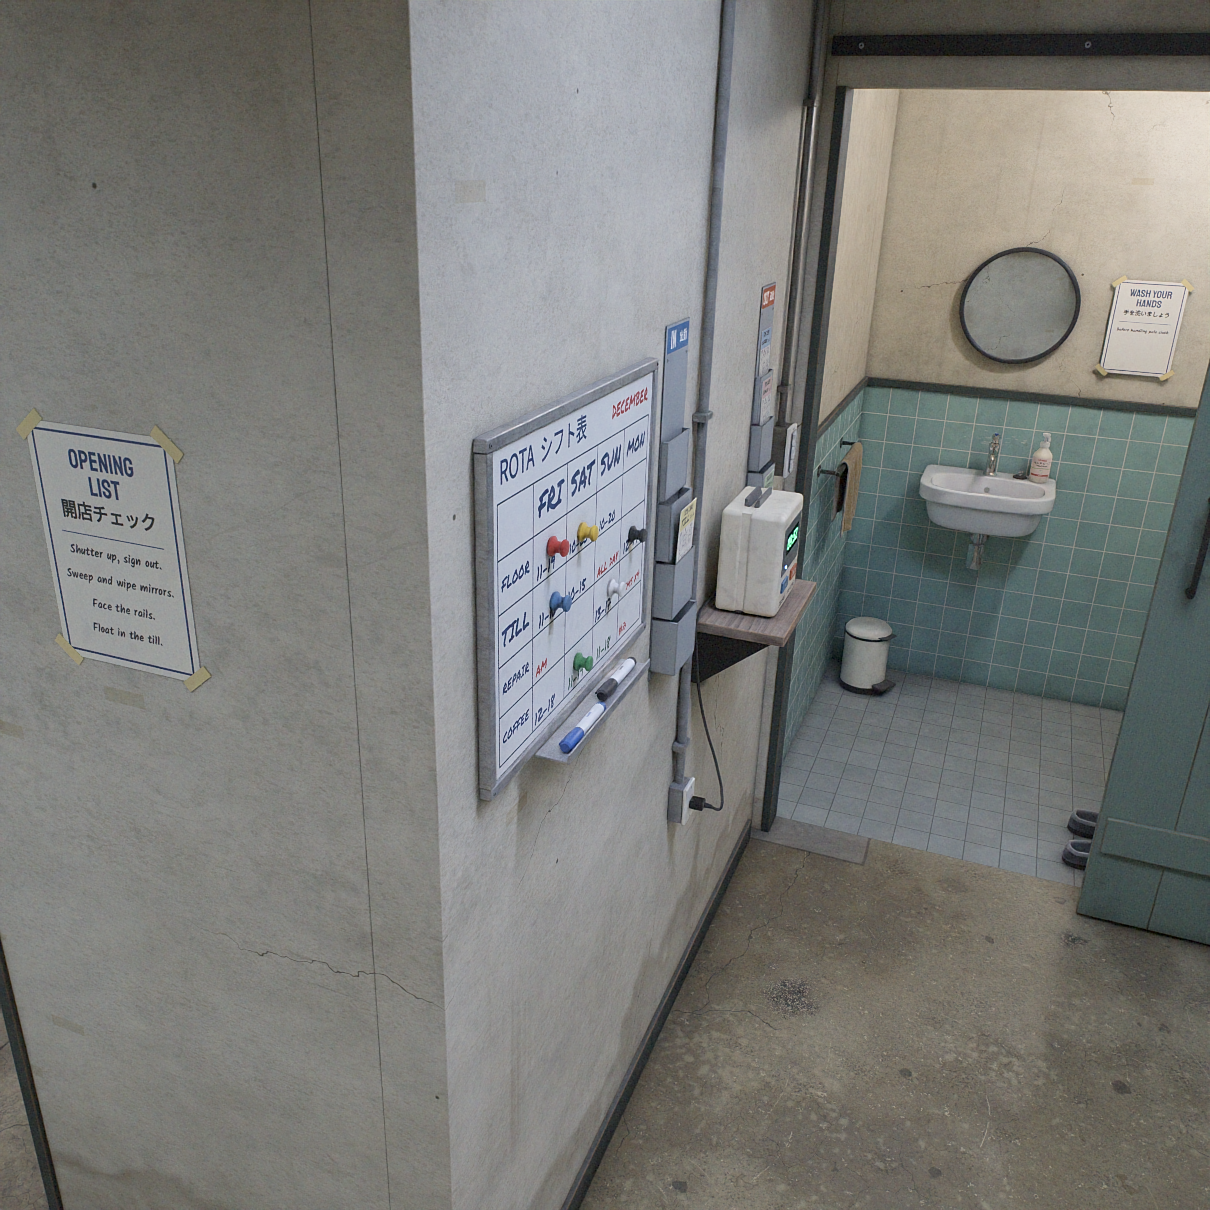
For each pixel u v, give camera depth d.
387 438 1.066
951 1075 2.367
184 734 1.325
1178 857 2.709
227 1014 1.493
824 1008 2.543
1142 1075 2.382
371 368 1.044
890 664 4.242
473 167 1.051
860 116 2.952
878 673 4.020
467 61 1.008
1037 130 3.434
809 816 3.284
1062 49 2.241
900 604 4.142
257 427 1.120
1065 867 3.082
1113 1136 2.230
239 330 1.085
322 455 1.102
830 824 3.248
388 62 0.931
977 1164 2.158
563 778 1.590
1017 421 3.755
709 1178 2.112
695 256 1.767
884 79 2.400
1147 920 2.810
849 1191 2.094
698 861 2.592
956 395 3.799
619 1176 2.110
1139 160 3.362
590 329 1.398
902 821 3.274
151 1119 1.658
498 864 1.410
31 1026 1.692
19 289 1.173
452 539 1.139
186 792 1.362
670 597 1.846
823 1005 2.552
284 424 1.106
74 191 1.100
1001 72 2.313
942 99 3.501
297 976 1.408
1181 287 3.426
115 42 1.022
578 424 1.376
